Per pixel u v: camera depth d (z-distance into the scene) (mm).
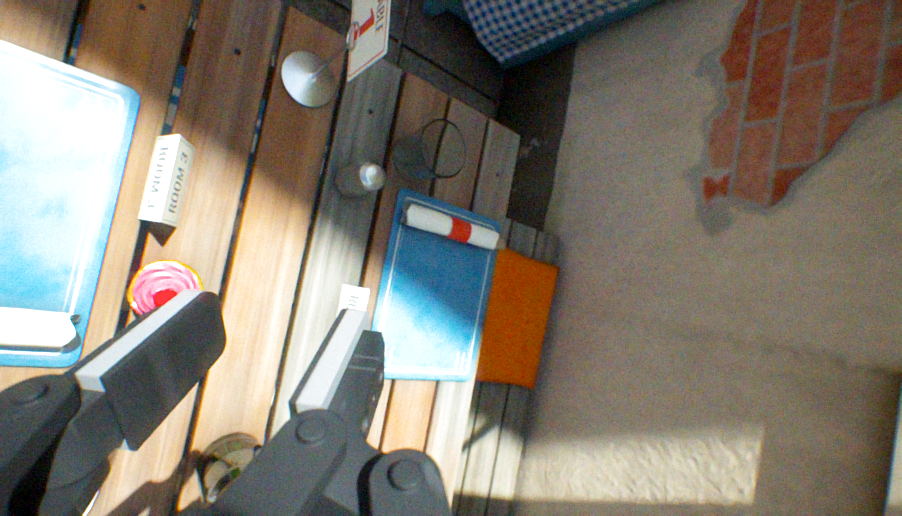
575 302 1245
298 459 69
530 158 1510
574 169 1341
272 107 507
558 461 1191
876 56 807
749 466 845
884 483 698
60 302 402
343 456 74
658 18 1201
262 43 495
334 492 70
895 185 753
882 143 777
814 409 784
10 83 371
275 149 513
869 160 787
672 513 939
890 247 744
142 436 94
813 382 792
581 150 1333
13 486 65
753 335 880
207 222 475
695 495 910
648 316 1064
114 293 429
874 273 754
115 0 413
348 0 1301
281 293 530
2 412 72
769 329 861
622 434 1061
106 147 413
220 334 120
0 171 371
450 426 716
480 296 728
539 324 1214
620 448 1058
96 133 408
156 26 434
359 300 556
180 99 452
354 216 581
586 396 1160
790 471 794
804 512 768
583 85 1376
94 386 84
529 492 1249
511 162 756
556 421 1221
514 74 1671
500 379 1160
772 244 884
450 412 714
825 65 868
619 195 1195
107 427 86
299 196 534
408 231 630
